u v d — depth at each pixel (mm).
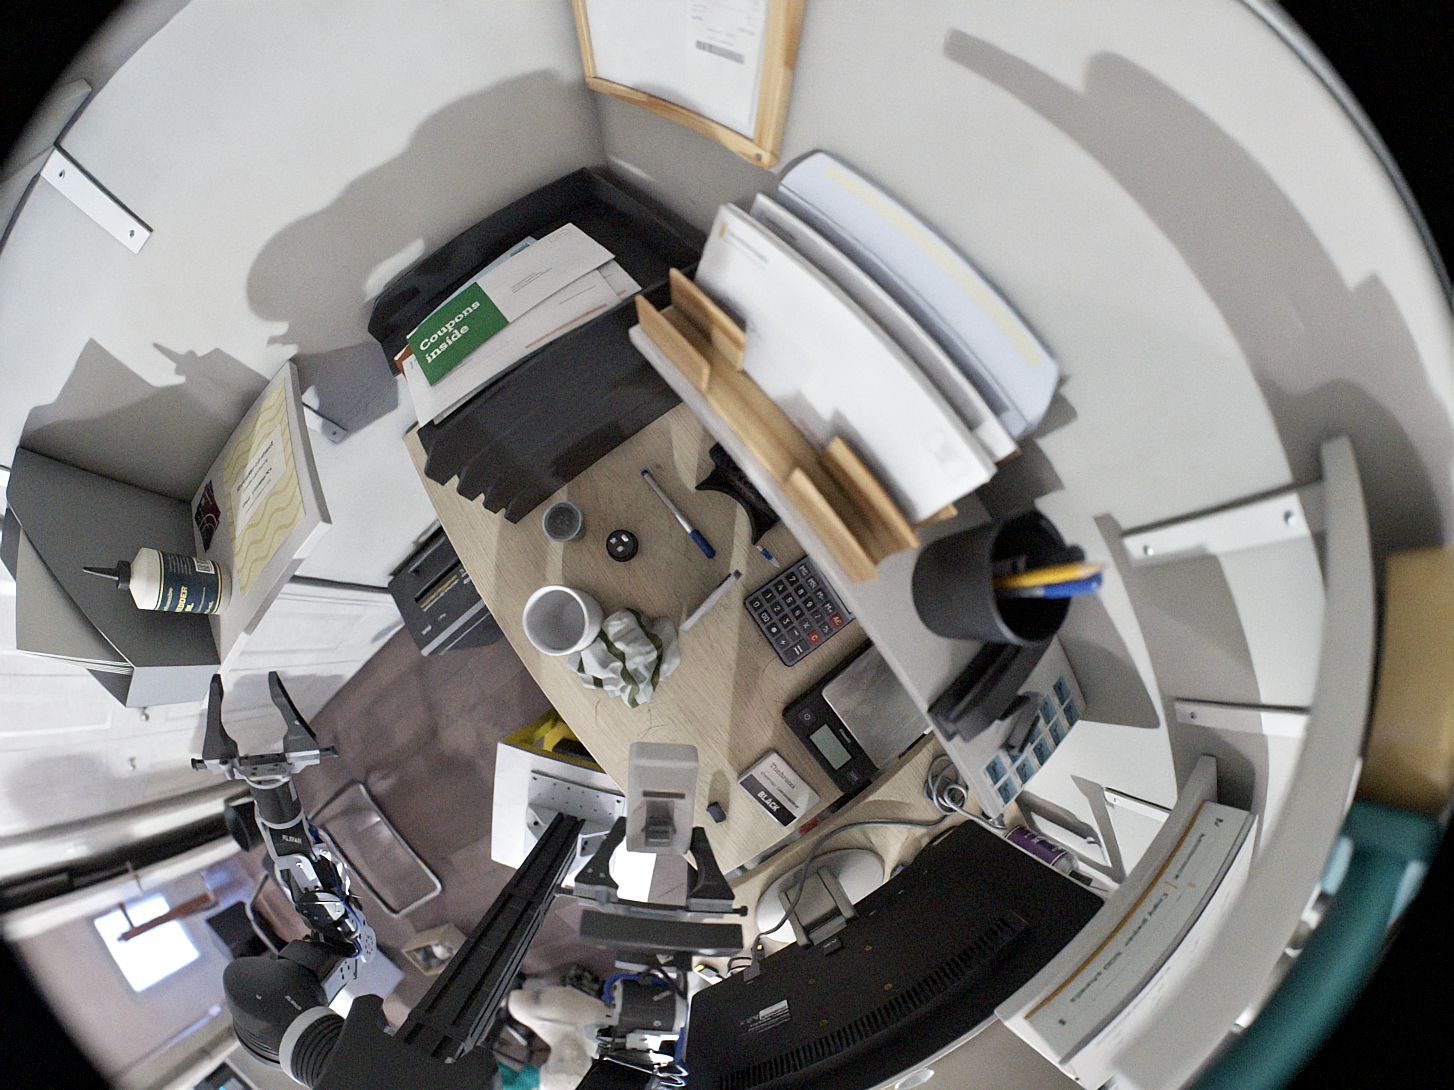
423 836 1152
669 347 304
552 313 386
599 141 355
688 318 316
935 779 517
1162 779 192
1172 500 135
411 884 1110
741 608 557
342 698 1220
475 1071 120
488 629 1087
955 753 284
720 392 313
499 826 748
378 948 1020
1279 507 60
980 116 96
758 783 510
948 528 309
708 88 191
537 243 403
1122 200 71
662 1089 762
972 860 352
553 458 492
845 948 325
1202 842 93
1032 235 129
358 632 1038
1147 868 119
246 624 269
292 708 269
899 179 170
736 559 566
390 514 733
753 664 547
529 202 371
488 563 561
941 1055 128
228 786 834
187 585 204
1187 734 158
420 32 103
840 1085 143
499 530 568
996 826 506
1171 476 130
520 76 212
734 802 520
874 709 506
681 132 266
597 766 806
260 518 283
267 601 280
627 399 489
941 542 281
